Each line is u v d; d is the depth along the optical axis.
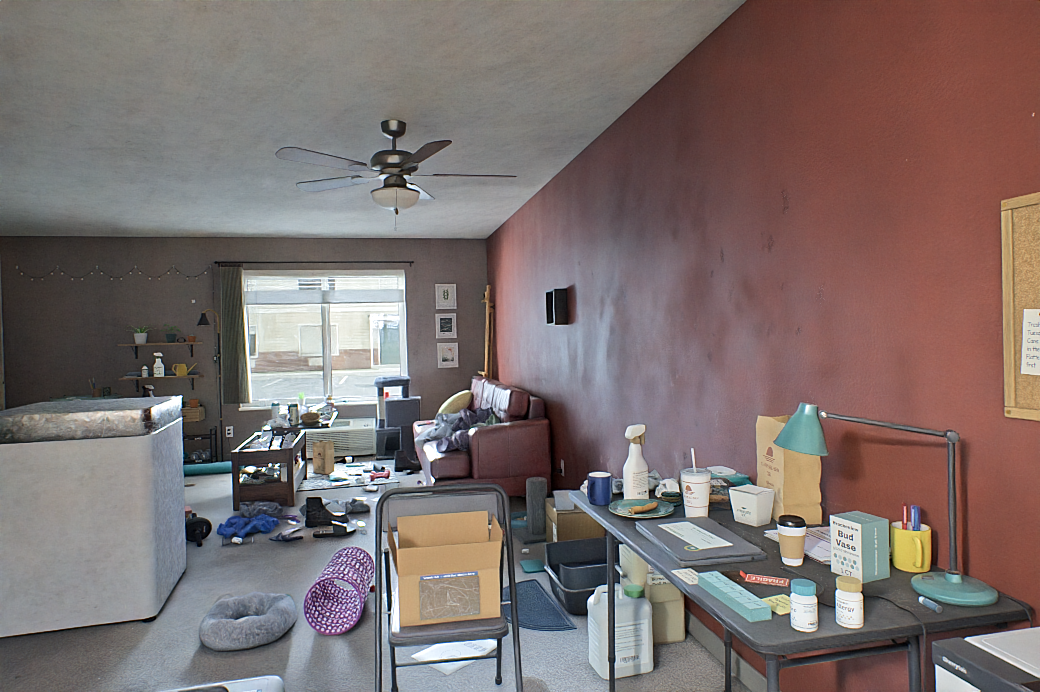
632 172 3.357
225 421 7.185
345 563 3.139
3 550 2.914
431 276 7.647
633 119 3.325
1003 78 1.379
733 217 2.427
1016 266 1.351
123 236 6.959
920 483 1.620
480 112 3.389
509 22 2.422
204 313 6.927
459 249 7.713
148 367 7.021
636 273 3.342
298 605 3.247
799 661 1.388
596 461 4.043
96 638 2.939
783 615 1.296
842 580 1.249
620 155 3.512
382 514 2.208
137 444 3.059
